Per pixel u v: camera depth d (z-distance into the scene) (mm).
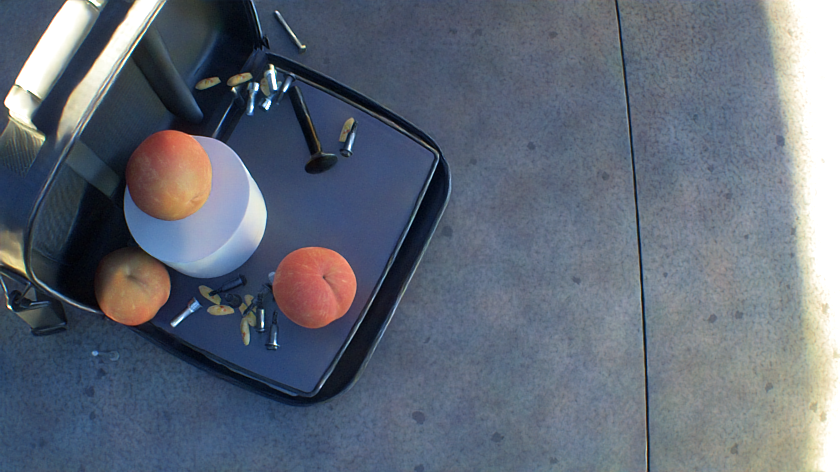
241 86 830
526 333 831
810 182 908
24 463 743
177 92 740
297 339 755
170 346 768
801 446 833
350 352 778
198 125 839
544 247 854
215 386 786
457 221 850
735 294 865
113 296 695
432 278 834
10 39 844
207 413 779
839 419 845
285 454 779
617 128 894
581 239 860
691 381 837
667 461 815
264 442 779
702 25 939
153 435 768
